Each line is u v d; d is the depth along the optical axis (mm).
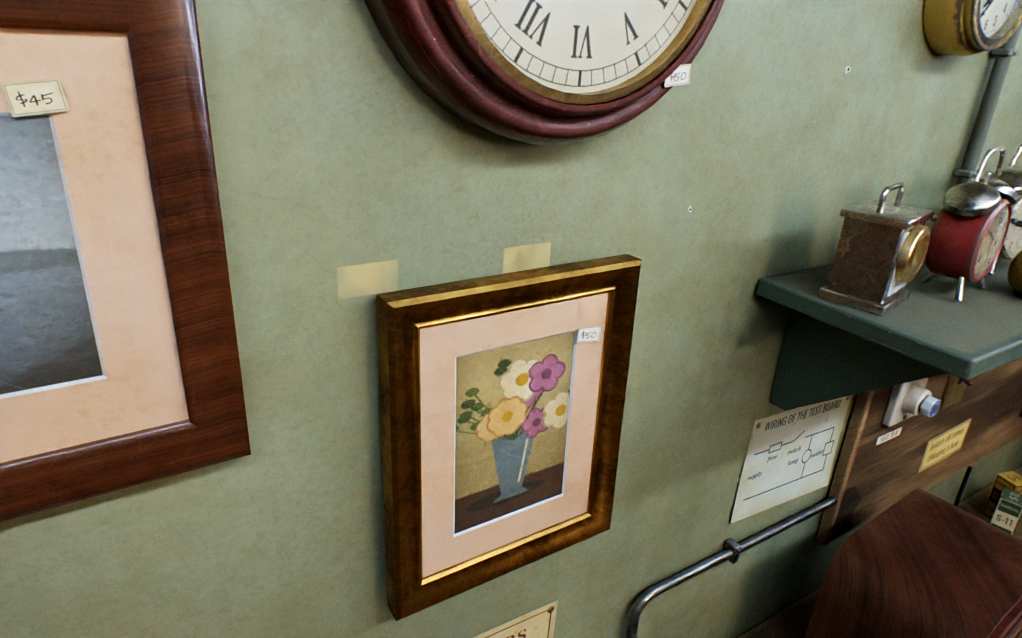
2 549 448
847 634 917
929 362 635
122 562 496
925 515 987
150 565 509
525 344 604
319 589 605
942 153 912
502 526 665
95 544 480
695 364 786
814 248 831
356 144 478
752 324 819
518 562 681
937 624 830
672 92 618
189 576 530
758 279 792
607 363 662
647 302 703
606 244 642
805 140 746
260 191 454
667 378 767
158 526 501
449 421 584
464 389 584
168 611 531
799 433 977
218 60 413
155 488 489
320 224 485
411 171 508
